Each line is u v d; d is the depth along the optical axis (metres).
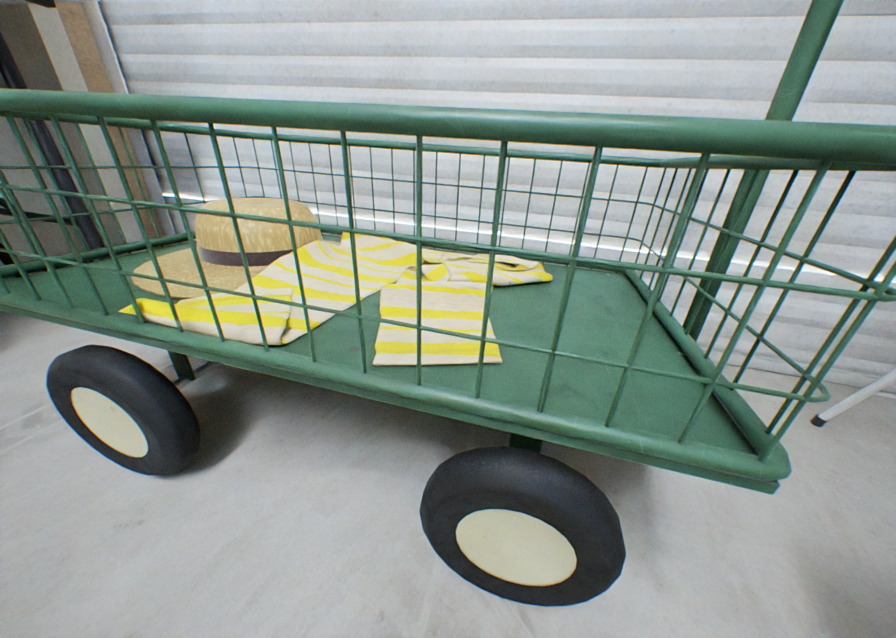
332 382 0.271
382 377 0.253
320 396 0.625
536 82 0.708
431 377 0.283
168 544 0.380
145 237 0.253
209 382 0.640
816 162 0.214
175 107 0.192
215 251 0.441
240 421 0.555
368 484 0.466
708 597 0.368
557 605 0.322
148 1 0.840
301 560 0.374
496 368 0.302
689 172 0.416
